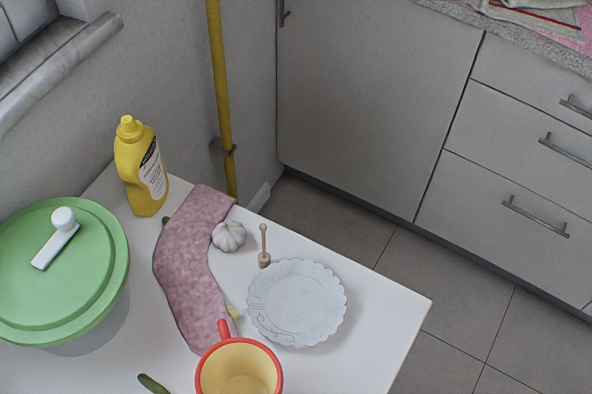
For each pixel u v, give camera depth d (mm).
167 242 826
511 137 1133
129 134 725
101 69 785
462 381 1517
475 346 1563
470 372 1528
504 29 890
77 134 818
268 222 861
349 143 1462
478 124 1158
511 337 1574
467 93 1102
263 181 1718
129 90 878
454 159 1294
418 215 1560
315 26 1168
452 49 1027
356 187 1612
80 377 750
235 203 885
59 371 754
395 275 1669
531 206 1270
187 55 976
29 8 640
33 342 635
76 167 860
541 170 1158
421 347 1564
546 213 1258
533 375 1520
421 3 943
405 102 1227
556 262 1378
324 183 1781
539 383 1508
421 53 1080
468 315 1608
